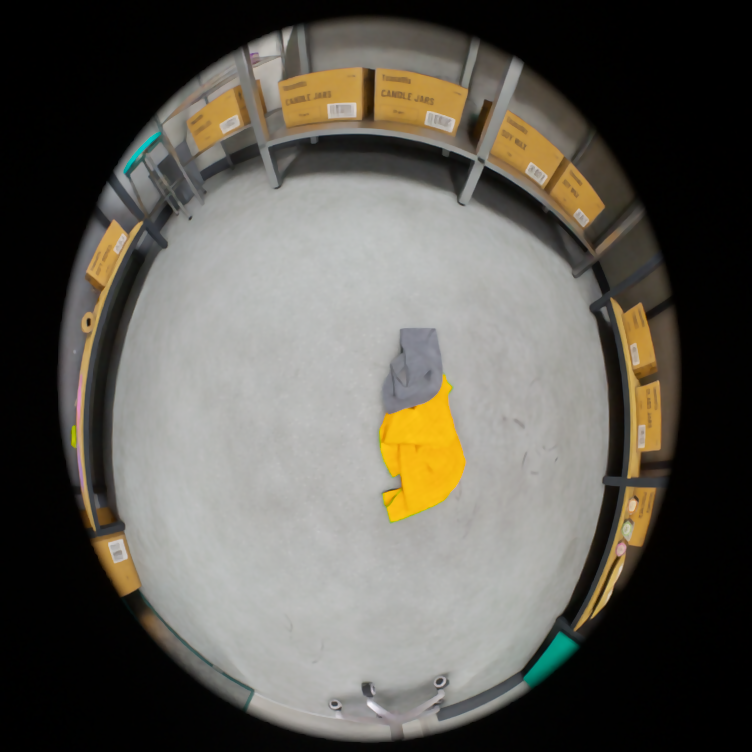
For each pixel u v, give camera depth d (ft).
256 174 1.977
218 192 1.940
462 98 0.661
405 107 0.979
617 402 1.392
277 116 1.481
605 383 1.440
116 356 1.250
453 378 1.346
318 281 1.470
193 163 1.487
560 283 1.707
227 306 1.416
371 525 1.130
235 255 1.544
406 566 1.062
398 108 1.006
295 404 1.275
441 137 1.146
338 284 1.467
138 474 0.975
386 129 1.098
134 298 1.490
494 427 1.282
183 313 1.404
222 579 0.899
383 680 0.644
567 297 1.666
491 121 0.644
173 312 1.408
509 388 1.348
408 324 1.415
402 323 1.415
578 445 1.248
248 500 1.115
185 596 0.684
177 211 1.864
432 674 0.643
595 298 1.832
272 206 1.711
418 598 0.988
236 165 2.211
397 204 1.723
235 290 1.450
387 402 1.206
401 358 1.290
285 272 1.487
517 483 1.190
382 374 1.334
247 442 1.204
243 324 1.382
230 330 1.369
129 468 0.953
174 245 1.681
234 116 0.750
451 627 0.878
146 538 0.765
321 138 2.157
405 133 1.106
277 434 1.229
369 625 0.913
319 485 1.175
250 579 0.950
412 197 1.773
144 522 0.829
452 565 1.056
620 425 1.302
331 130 1.115
